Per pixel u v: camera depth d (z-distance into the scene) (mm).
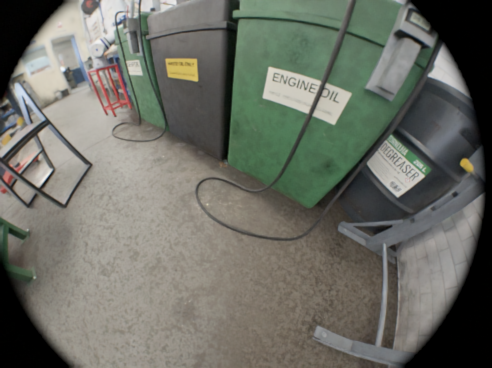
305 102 465
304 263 601
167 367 270
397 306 404
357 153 457
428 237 440
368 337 336
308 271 575
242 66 503
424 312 243
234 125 743
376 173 611
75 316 283
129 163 930
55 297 291
